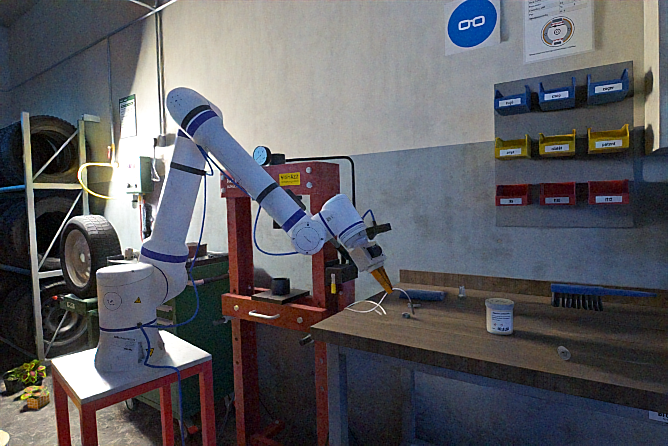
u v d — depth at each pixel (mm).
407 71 1654
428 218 1638
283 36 2023
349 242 1241
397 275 1732
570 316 1152
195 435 2061
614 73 1251
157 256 1259
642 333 988
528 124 1403
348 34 1805
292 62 1999
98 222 2643
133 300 1092
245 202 1903
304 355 2060
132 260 2293
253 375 1939
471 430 1582
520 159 1424
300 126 1992
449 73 1555
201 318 2038
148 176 2730
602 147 1144
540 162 1388
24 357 3197
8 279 3225
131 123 2871
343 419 1158
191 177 1281
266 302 1663
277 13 2037
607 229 1289
